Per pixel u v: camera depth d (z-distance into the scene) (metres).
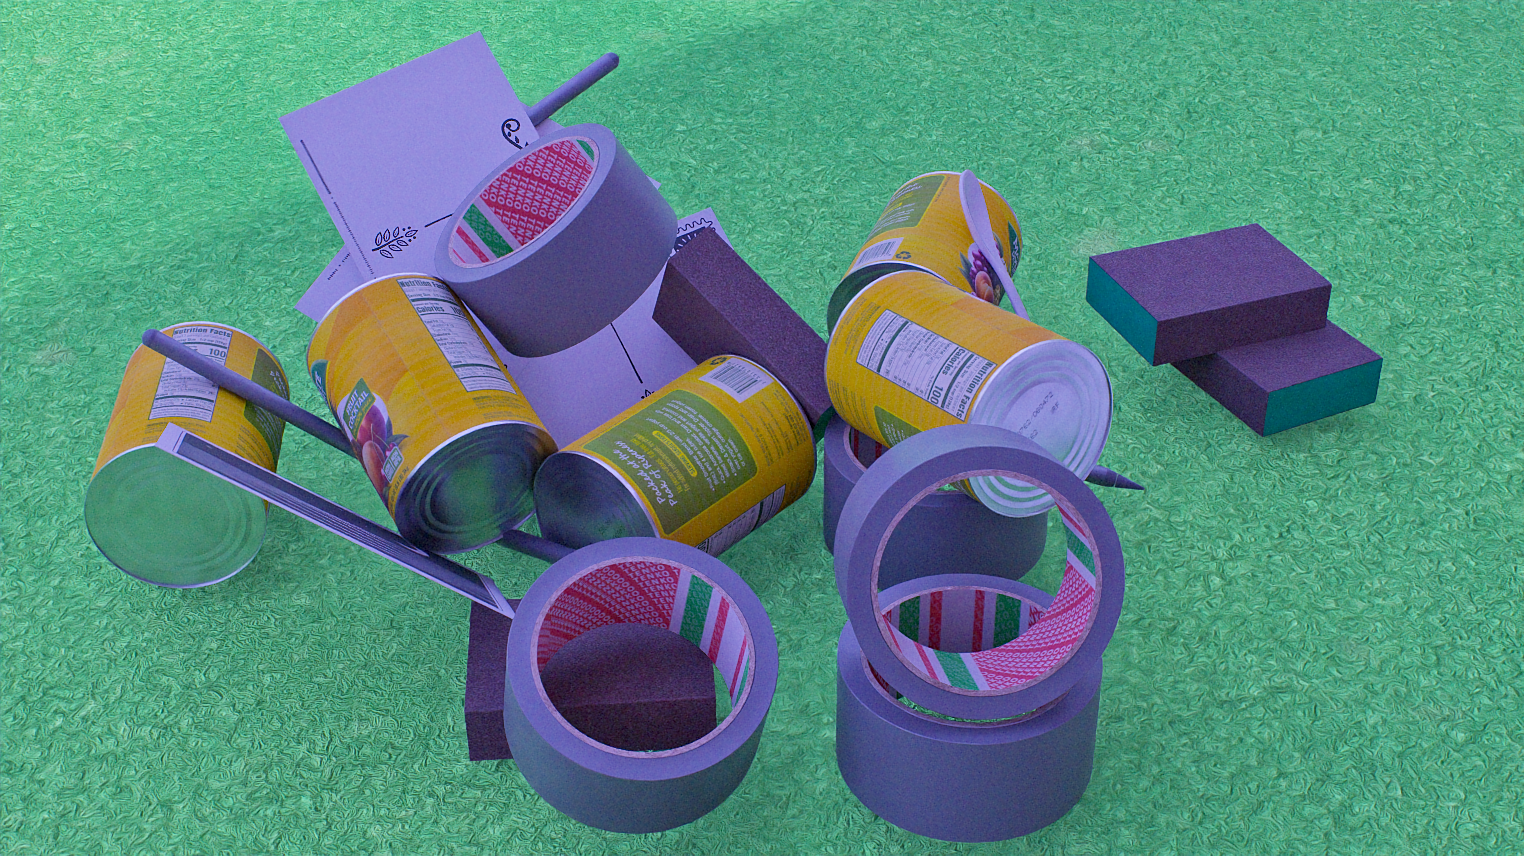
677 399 0.888
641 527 0.849
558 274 0.887
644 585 0.796
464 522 0.886
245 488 0.774
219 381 0.902
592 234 0.887
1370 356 1.003
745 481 0.880
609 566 0.778
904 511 0.728
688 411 0.881
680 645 0.826
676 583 0.790
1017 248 1.065
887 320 0.867
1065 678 0.742
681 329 0.957
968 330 0.838
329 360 0.897
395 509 0.858
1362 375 1.002
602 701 0.798
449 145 1.001
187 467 0.870
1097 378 0.841
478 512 0.887
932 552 0.875
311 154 0.991
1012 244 1.056
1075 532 0.760
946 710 0.741
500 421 0.854
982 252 1.019
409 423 0.857
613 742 0.809
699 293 0.911
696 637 0.815
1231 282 1.014
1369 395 1.012
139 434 0.872
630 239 0.899
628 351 0.977
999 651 0.784
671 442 0.865
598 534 0.872
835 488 0.892
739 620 0.772
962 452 0.726
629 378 0.972
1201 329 0.997
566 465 0.866
